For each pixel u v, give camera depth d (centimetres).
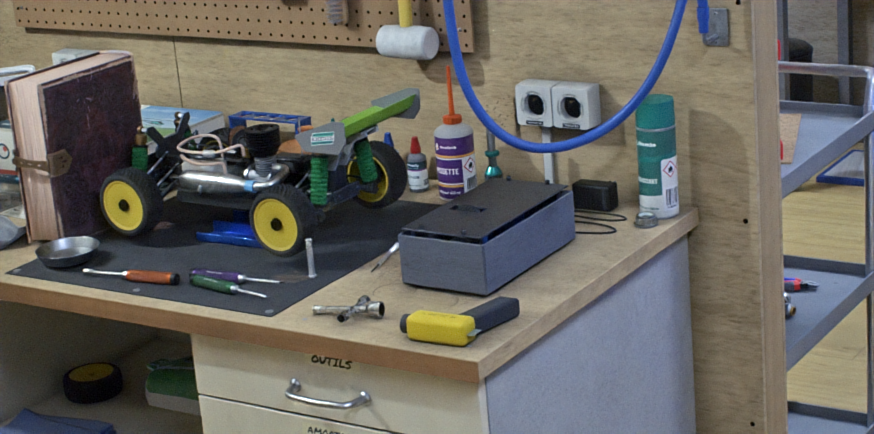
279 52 340.8
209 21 345.1
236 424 279.4
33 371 346.0
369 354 255.5
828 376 442.0
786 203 570.7
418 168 319.7
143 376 355.6
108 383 344.5
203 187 299.0
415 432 259.5
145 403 342.7
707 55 291.4
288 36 335.4
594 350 277.9
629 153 305.1
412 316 253.3
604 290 274.3
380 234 300.2
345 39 328.3
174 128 339.7
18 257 306.6
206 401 281.6
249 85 347.5
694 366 310.9
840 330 468.8
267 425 275.7
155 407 340.4
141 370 358.7
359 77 332.1
